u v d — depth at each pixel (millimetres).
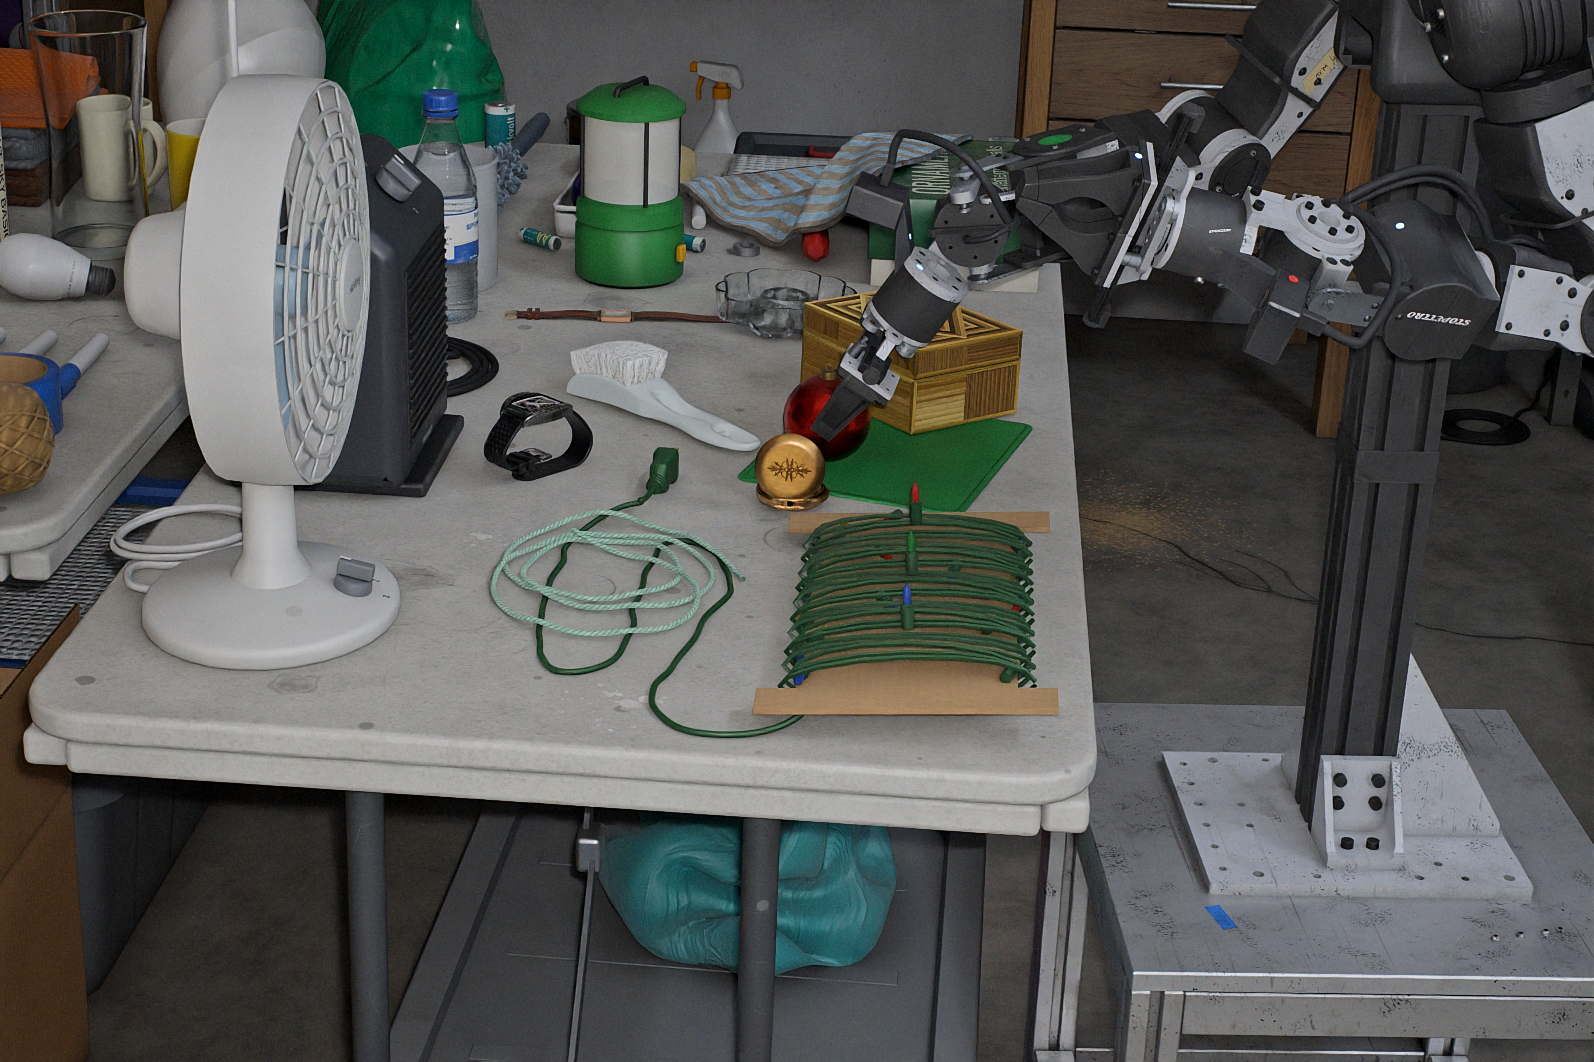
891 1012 2124
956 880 2307
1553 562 3906
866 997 2144
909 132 1972
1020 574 1806
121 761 1652
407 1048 2037
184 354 1586
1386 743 2061
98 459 2043
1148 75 4171
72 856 2498
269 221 1572
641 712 1668
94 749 1651
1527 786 2201
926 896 2297
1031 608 1842
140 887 2791
